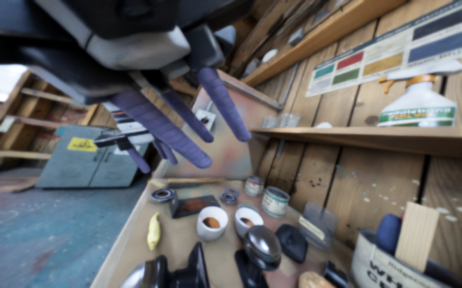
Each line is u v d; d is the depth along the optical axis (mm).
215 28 65
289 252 240
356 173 359
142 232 222
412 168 284
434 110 198
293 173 529
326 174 424
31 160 1292
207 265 190
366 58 452
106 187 1213
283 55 764
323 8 782
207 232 217
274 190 460
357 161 369
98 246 685
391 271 179
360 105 416
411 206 171
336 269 217
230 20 63
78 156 1054
